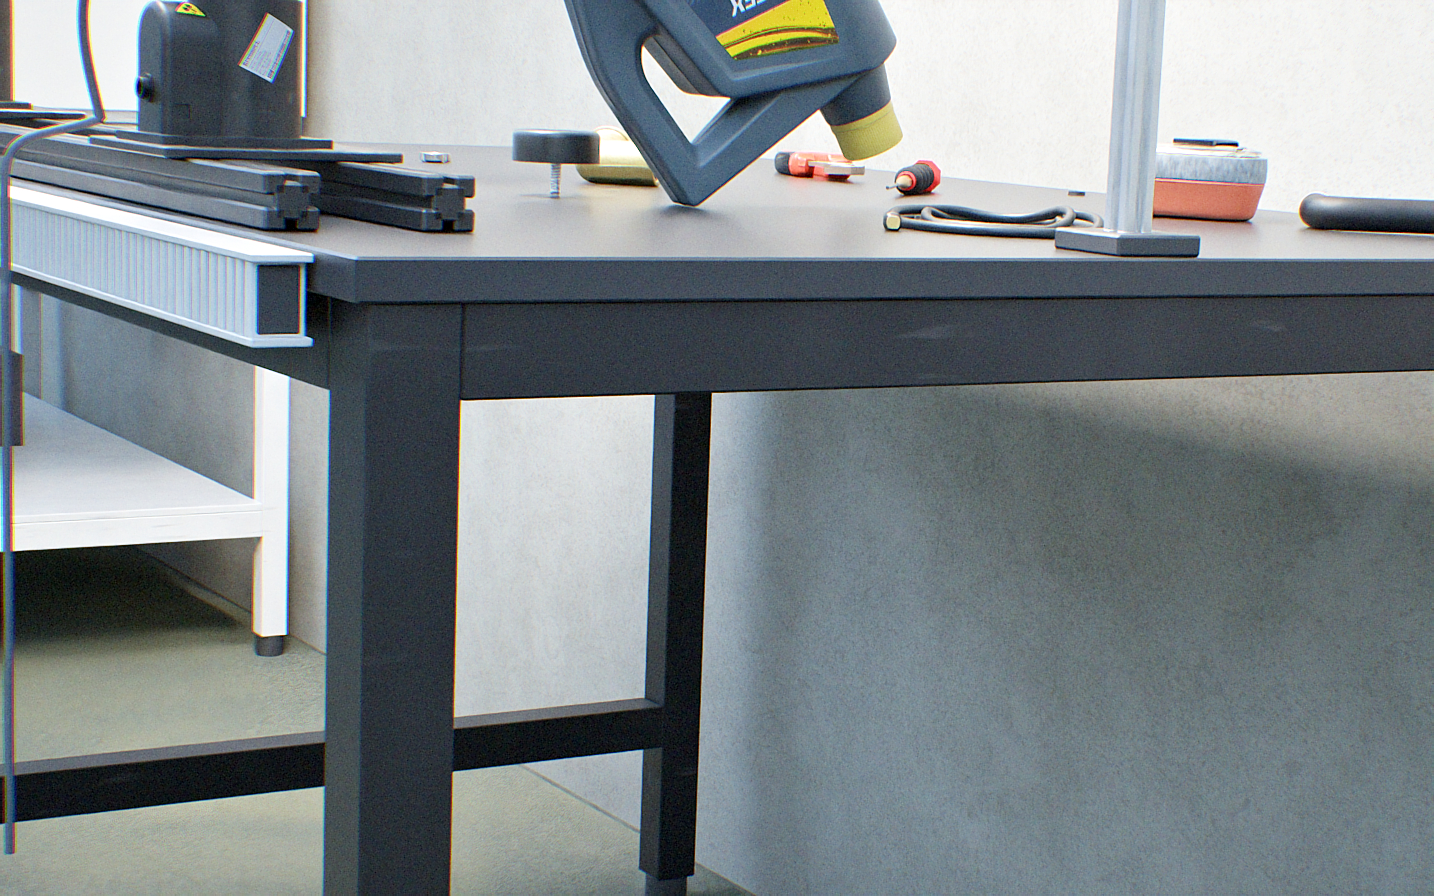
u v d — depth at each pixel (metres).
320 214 1.469
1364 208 1.811
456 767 2.769
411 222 1.372
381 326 1.203
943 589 2.639
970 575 2.598
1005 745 2.562
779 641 2.916
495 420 3.515
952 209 1.654
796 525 2.873
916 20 2.628
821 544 2.831
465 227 1.373
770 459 2.913
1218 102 2.249
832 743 2.832
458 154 2.462
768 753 2.949
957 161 2.581
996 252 1.423
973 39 2.548
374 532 1.218
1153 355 1.461
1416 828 2.092
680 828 2.938
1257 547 2.236
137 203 1.489
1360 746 2.142
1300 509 2.188
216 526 3.982
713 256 1.290
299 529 4.153
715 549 3.028
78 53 3.738
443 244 1.283
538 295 1.234
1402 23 2.061
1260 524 2.231
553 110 3.322
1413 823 2.095
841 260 1.325
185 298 1.290
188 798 2.609
